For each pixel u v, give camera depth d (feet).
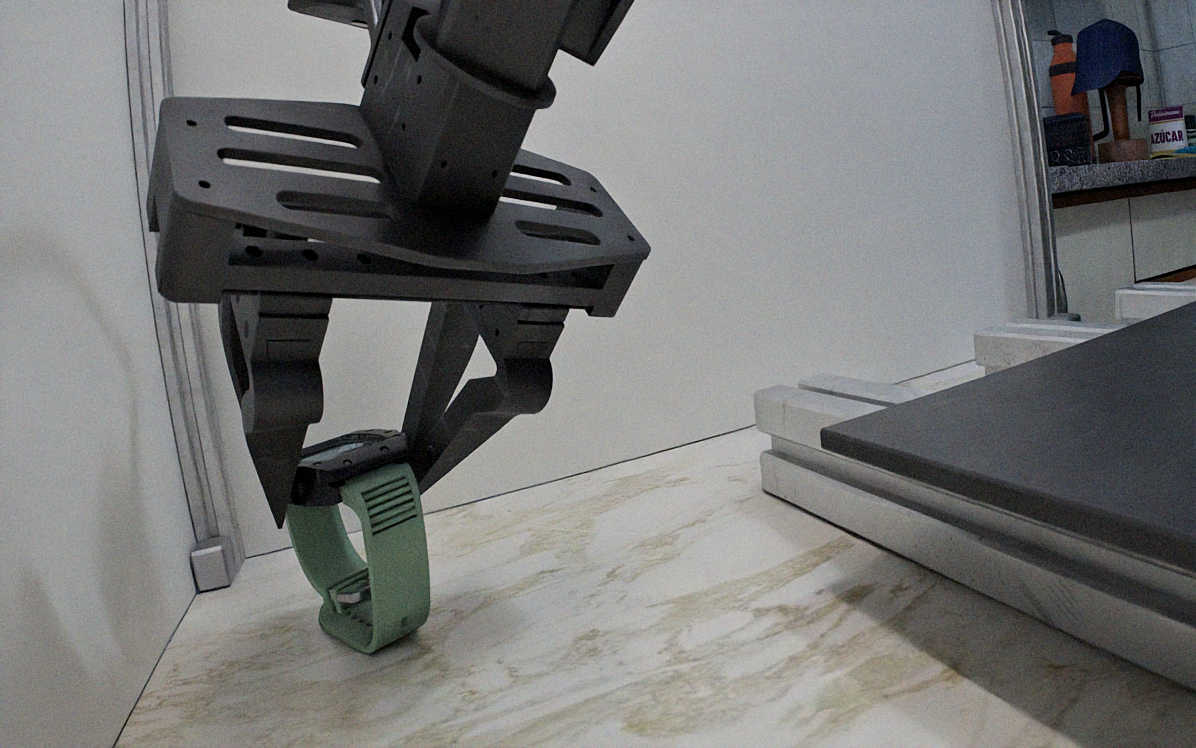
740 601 0.775
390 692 0.712
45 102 0.694
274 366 0.590
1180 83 5.585
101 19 0.902
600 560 0.959
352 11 0.733
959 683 0.545
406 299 0.654
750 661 0.657
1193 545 0.338
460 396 0.804
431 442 0.838
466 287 0.674
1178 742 0.386
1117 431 0.529
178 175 0.477
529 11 0.551
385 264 0.620
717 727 0.572
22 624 0.511
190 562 1.063
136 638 0.777
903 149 1.538
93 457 0.750
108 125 0.925
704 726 0.577
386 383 1.255
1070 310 3.116
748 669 0.645
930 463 0.576
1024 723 0.473
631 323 1.378
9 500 0.531
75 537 0.662
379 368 1.249
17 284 0.601
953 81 1.573
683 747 0.556
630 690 0.651
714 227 1.414
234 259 0.526
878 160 1.520
